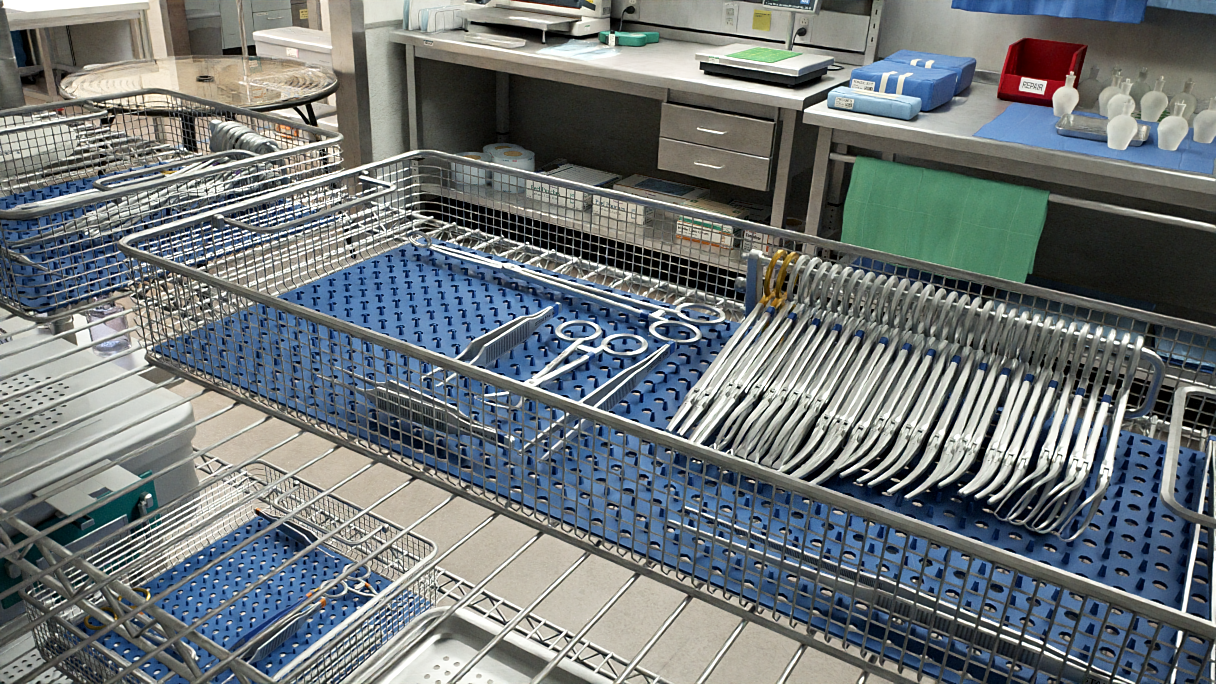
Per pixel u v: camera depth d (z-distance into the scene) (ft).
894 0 11.919
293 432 9.335
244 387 1.649
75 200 1.847
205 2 24.641
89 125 3.227
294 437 1.556
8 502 2.619
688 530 1.296
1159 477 1.518
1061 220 11.767
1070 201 8.938
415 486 8.622
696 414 1.534
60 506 2.606
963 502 1.437
